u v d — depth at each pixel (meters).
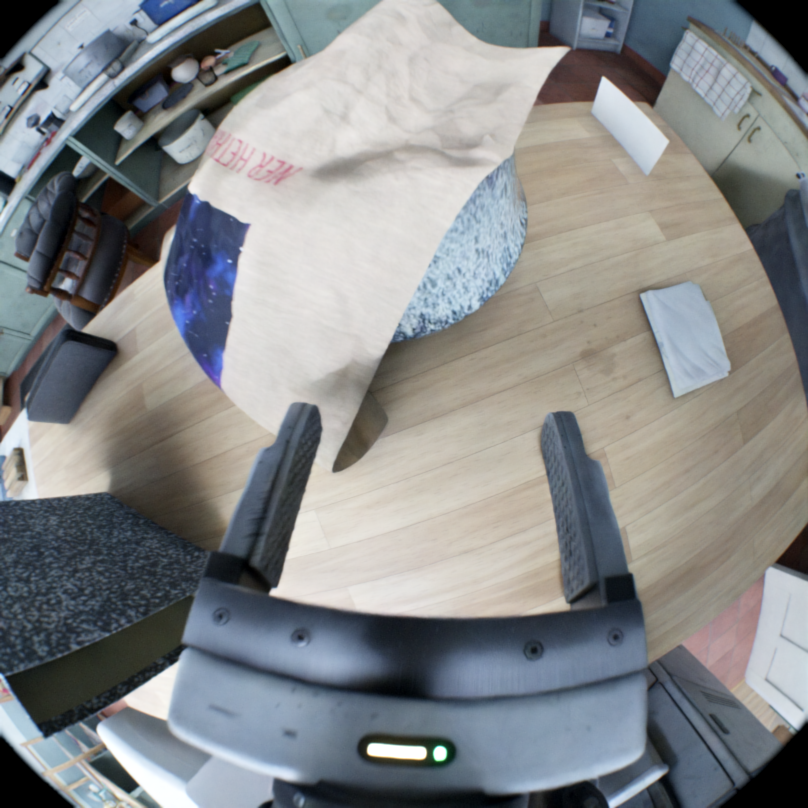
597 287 0.304
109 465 0.376
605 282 0.303
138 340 0.384
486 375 0.314
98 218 0.927
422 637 0.065
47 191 0.716
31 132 0.588
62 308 0.968
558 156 0.322
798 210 0.248
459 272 0.191
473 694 0.053
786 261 0.329
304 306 0.162
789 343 0.249
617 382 0.294
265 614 0.068
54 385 0.318
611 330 0.299
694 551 0.260
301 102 0.134
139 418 0.371
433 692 0.055
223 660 0.058
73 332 0.307
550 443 0.131
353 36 0.117
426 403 0.320
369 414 0.312
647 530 0.274
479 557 0.299
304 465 0.133
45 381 0.299
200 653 0.058
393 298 0.148
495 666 0.058
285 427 0.131
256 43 0.895
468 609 0.295
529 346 0.310
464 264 0.187
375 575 0.311
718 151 0.756
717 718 0.130
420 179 0.128
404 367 0.326
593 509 0.098
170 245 0.200
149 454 0.364
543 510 0.295
